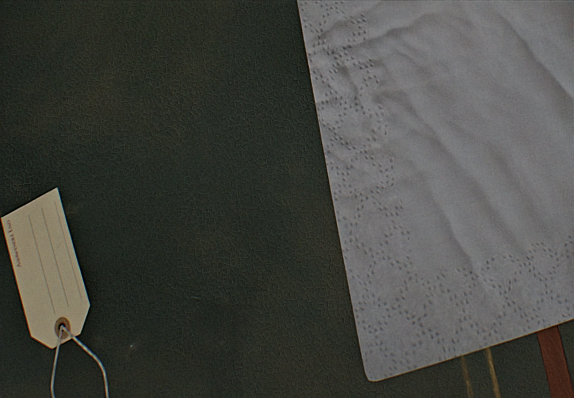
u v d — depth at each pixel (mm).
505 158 440
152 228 425
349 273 418
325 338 408
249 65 456
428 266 420
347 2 468
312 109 448
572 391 400
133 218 426
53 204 426
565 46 461
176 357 403
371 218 428
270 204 431
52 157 436
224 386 399
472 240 425
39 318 405
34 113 444
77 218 425
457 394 400
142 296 412
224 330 408
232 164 437
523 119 447
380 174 436
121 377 398
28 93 448
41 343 402
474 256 422
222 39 461
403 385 401
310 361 404
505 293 416
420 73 455
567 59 459
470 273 419
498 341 408
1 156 435
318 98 449
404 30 463
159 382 398
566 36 463
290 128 445
